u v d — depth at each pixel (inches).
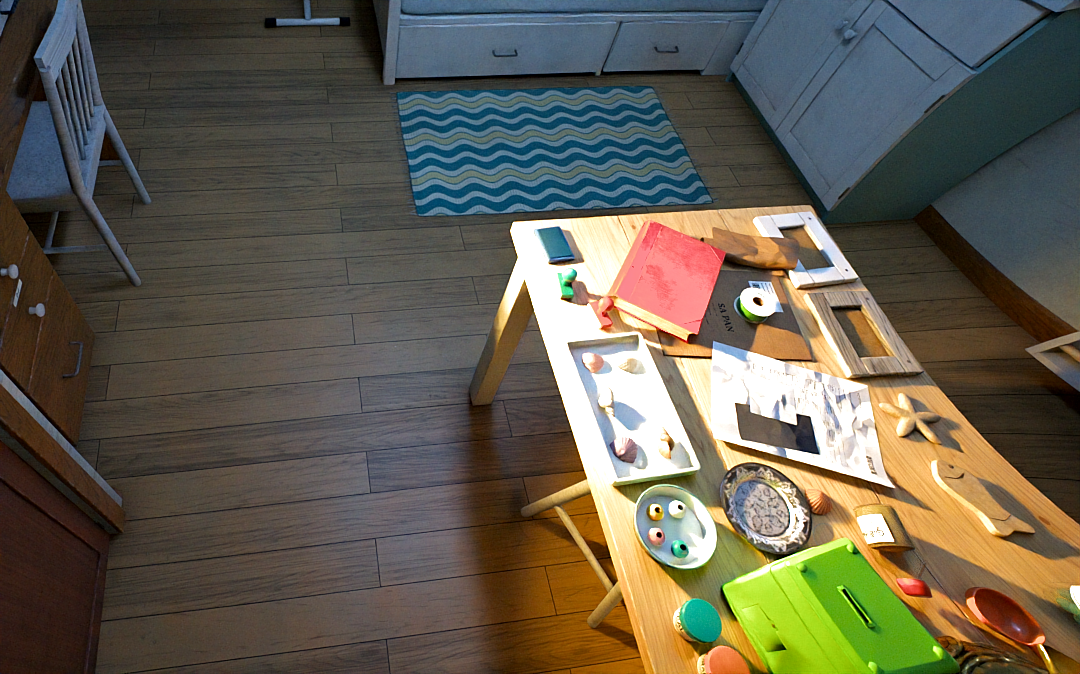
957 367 84.94
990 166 91.56
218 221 90.94
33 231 87.72
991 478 44.05
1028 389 83.79
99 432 72.06
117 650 60.01
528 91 112.55
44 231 87.84
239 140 100.77
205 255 87.30
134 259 86.13
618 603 65.35
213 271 85.85
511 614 64.13
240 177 96.19
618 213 97.04
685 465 42.65
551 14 105.24
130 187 93.52
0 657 43.12
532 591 65.49
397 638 62.22
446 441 74.09
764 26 106.62
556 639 63.08
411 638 62.30
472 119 107.28
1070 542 42.29
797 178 104.21
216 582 64.01
